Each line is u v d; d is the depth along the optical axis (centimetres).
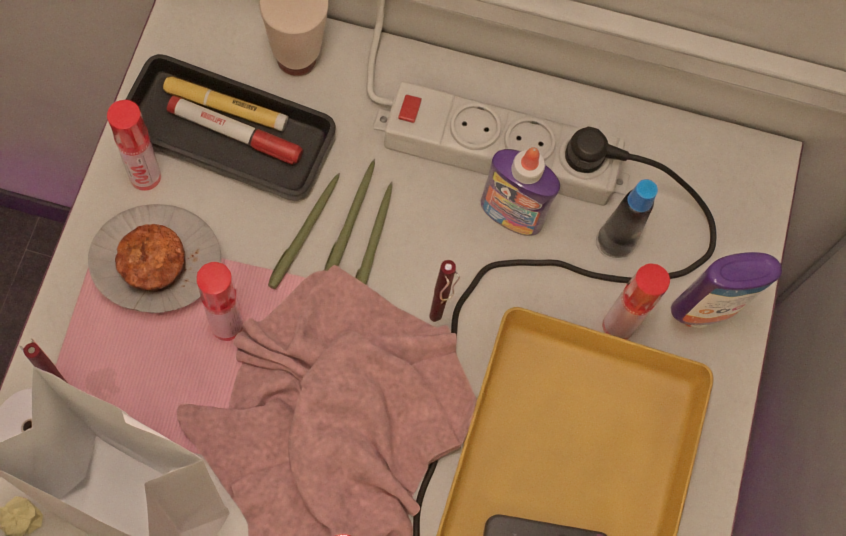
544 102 125.5
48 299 117.2
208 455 111.9
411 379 112.6
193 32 127.3
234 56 126.5
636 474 112.5
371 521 109.2
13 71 164.5
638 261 119.9
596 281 119.1
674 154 123.9
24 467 95.5
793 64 111.9
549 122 120.4
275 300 117.3
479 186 122.2
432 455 110.6
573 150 116.5
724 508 112.0
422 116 120.3
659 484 112.2
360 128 124.1
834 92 111.5
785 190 122.9
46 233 217.0
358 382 110.8
